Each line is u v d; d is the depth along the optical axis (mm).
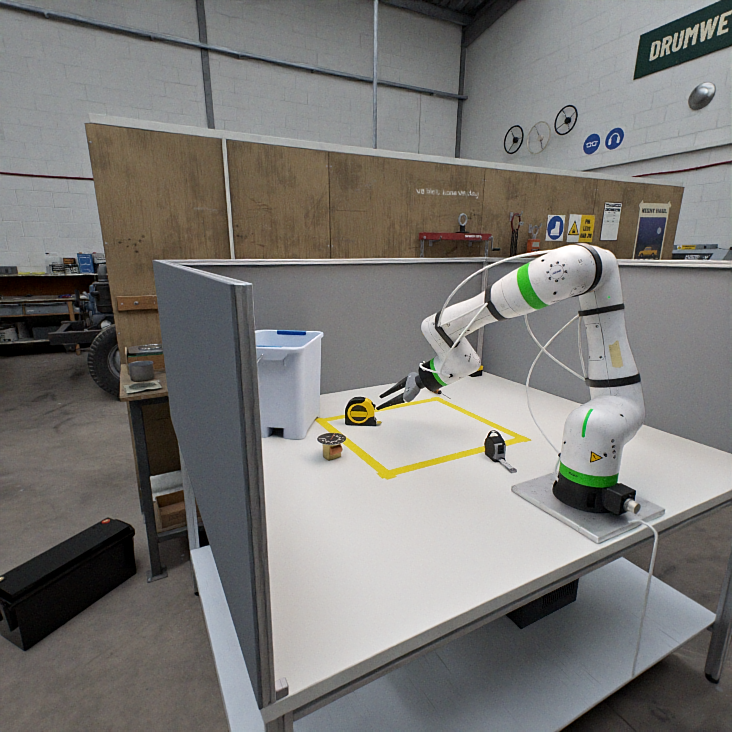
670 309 1581
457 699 1263
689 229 5623
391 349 2181
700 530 2408
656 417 1666
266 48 7057
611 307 1187
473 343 2425
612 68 6252
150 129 2143
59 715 1462
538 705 1250
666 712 1474
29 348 6529
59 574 1758
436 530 1061
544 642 1445
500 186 3159
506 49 7815
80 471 3023
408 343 2221
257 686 642
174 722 1433
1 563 2154
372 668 744
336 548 997
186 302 867
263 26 6974
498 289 1200
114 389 4347
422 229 2946
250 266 1774
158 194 2212
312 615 817
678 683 1570
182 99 6698
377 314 2099
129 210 2172
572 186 3474
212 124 6914
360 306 2047
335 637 771
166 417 2468
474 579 906
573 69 6756
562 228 3526
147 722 1435
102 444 3436
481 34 8281
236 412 550
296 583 894
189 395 1027
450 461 1406
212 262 1690
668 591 1666
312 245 2627
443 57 8456
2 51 5729
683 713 1473
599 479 1095
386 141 8310
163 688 1541
